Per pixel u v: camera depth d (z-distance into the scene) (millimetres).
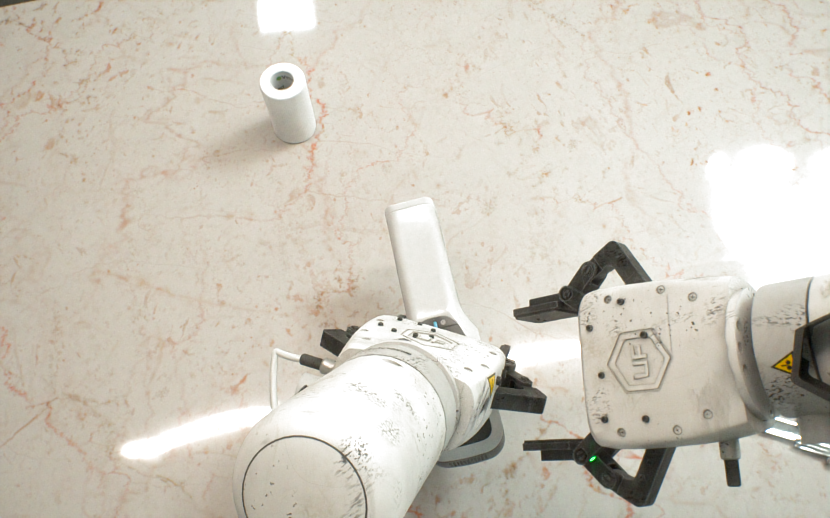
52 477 622
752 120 749
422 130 755
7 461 629
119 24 823
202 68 794
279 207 723
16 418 644
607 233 702
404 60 792
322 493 286
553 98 767
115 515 609
